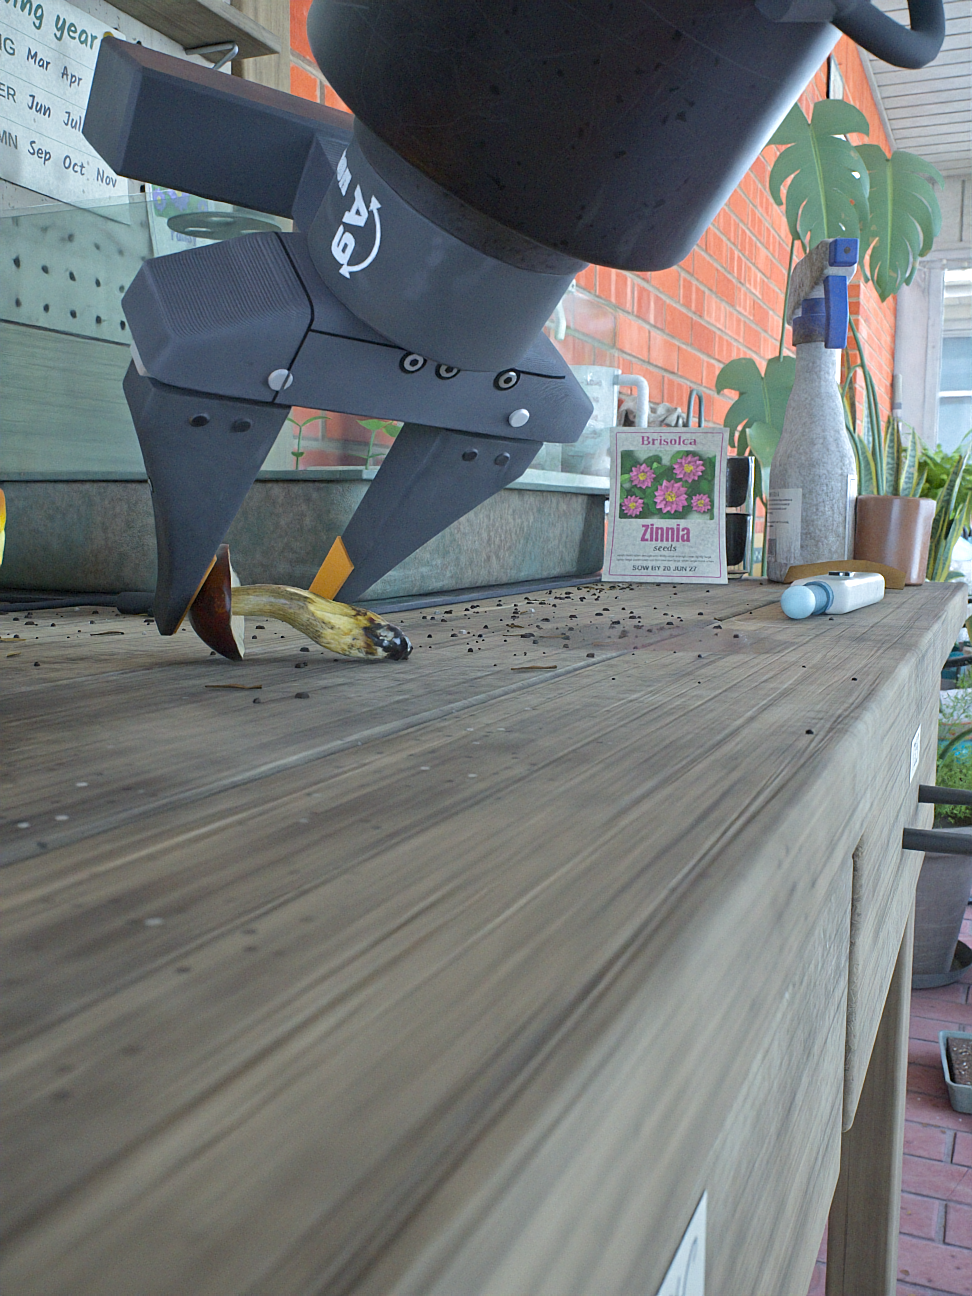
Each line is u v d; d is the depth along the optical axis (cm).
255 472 31.5
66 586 61.7
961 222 629.1
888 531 80.3
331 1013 10.9
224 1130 8.8
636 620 52.6
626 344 210.6
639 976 11.8
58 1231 7.5
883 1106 85.0
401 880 14.9
